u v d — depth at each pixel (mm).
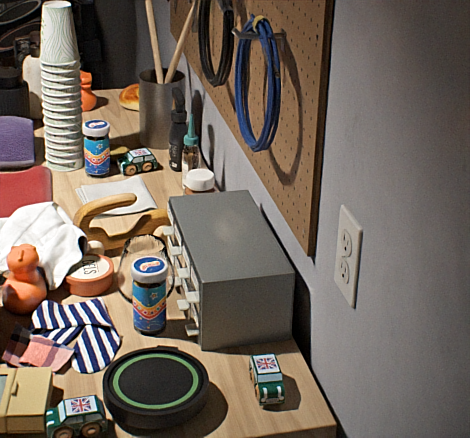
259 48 1431
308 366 1345
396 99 961
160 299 1323
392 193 990
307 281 1317
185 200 1488
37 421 1141
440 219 881
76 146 1827
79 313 1381
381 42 988
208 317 1292
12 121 1865
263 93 1428
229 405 1209
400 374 1007
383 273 1033
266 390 1196
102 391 1228
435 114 874
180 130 1818
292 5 1248
